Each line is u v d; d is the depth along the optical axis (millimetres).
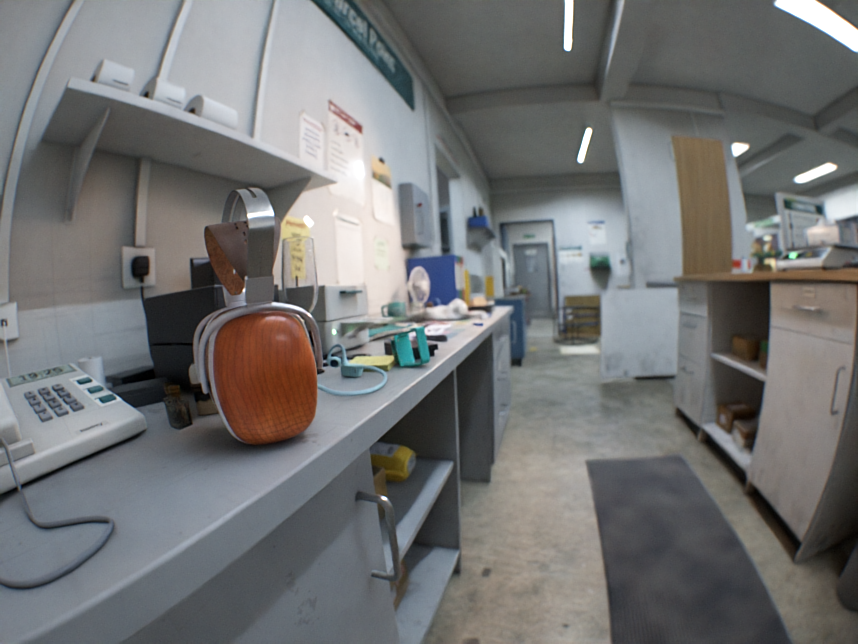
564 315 5702
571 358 3994
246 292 233
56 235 351
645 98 2445
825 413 487
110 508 134
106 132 365
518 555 975
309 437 281
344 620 294
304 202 1107
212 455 235
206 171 687
